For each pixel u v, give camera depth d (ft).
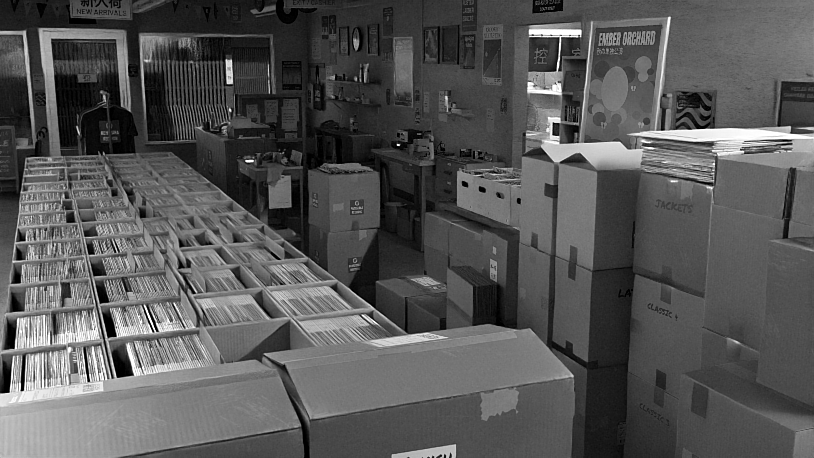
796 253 5.938
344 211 17.513
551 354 5.347
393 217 29.333
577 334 10.008
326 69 39.638
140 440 4.319
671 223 8.900
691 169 8.629
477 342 5.389
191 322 7.980
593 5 20.184
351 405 4.686
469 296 11.189
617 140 13.874
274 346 7.970
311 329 7.762
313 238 18.247
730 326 7.326
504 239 11.322
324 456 4.621
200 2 39.923
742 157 7.438
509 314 11.440
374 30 33.475
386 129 33.110
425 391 4.868
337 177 17.303
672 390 9.106
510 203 14.092
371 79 34.282
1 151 37.348
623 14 19.177
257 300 9.006
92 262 10.489
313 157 41.166
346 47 36.718
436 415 4.842
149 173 18.225
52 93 38.292
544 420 5.134
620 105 13.796
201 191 15.379
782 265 6.059
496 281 11.620
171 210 13.725
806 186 6.498
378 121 33.920
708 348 7.609
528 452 5.133
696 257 8.594
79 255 10.683
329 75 39.291
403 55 30.974
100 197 14.746
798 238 6.198
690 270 8.689
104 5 27.296
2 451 4.161
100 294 9.493
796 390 6.038
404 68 30.981
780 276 6.084
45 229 12.343
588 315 9.753
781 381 6.151
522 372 5.137
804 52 14.735
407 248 27.085
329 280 9.321
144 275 9.636
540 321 10.720
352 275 17.870
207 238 11.864
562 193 10.107
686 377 6.520
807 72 14.708
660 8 18.027
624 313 9.890
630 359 9.737
